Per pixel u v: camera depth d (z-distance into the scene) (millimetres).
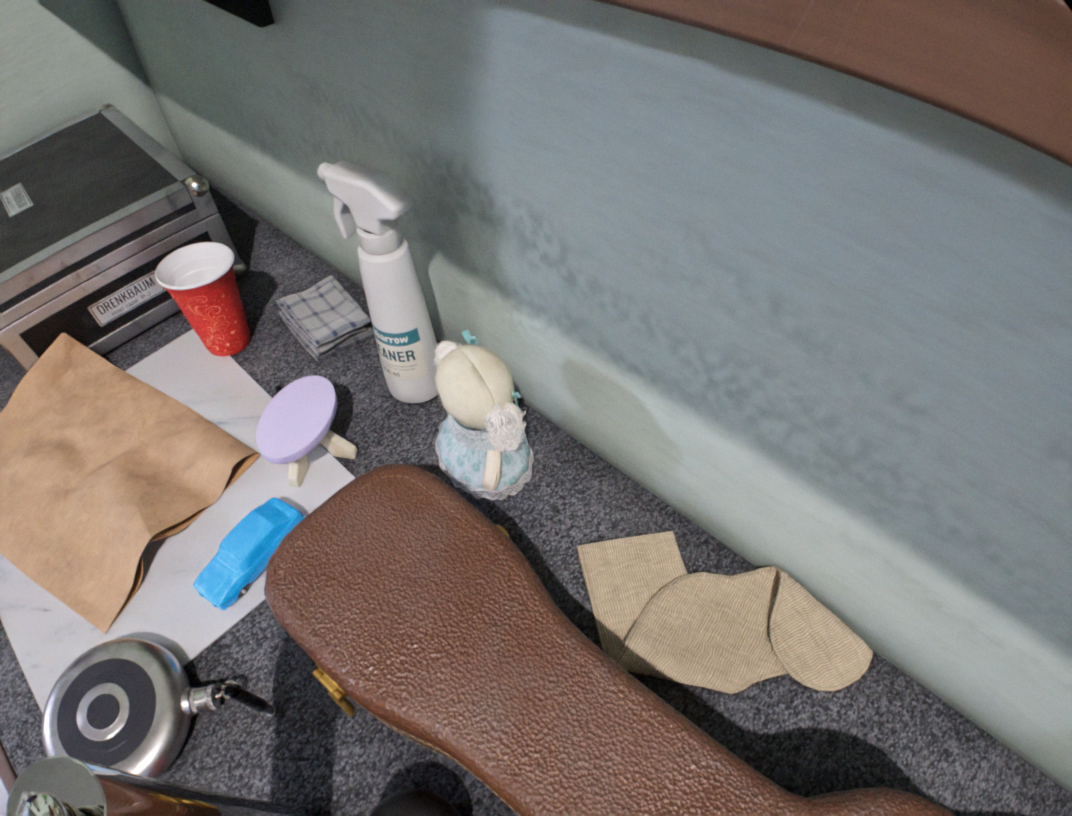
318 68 488
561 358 502
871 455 332
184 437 561
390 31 395
